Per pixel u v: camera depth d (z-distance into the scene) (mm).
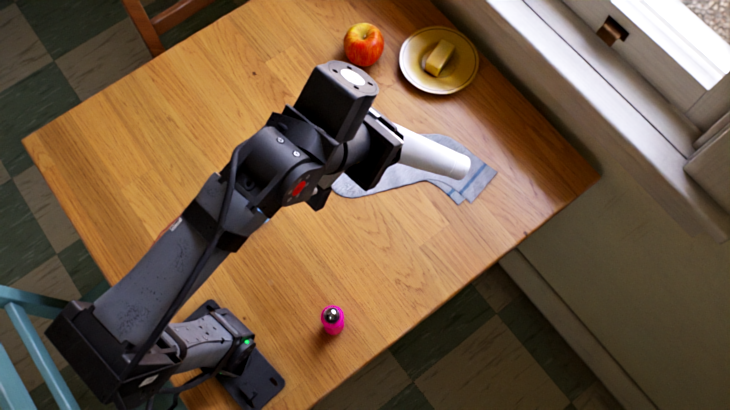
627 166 1035
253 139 585
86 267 1817
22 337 1060
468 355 1724
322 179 740
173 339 682
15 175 1923
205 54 1197
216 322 836
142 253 1056
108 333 556
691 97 920
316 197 746
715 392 1257
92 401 1682
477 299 1780
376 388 1694
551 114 1166
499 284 1796
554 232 1443
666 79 941
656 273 1185
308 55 1195
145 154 1122
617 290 1354
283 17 1227
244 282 1037
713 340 1154
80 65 2065
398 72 1181
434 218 1077
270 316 1017
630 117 955
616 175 1107
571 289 1549
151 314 561
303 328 1010
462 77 1158
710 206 902
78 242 1844
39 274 1810
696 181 913
